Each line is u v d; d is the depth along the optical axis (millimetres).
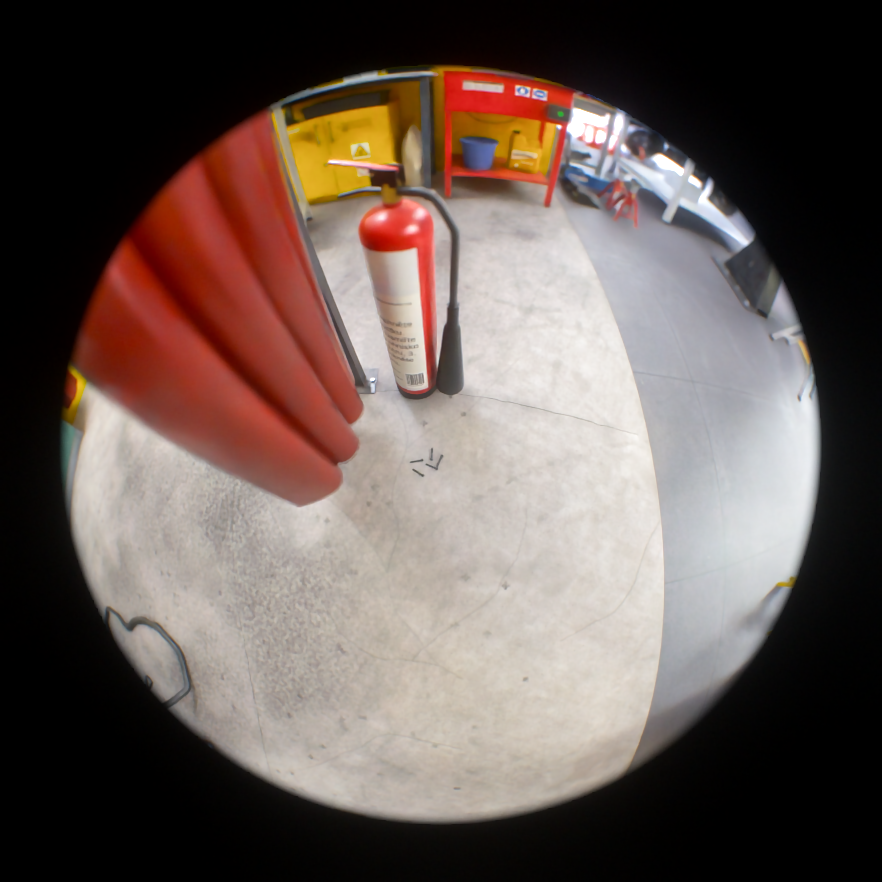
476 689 651
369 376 981
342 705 626
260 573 760
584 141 2530
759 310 1241
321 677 656
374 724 606
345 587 755
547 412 934
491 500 839
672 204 1350
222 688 604
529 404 944
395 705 633
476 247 1244
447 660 684
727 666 562
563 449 890
